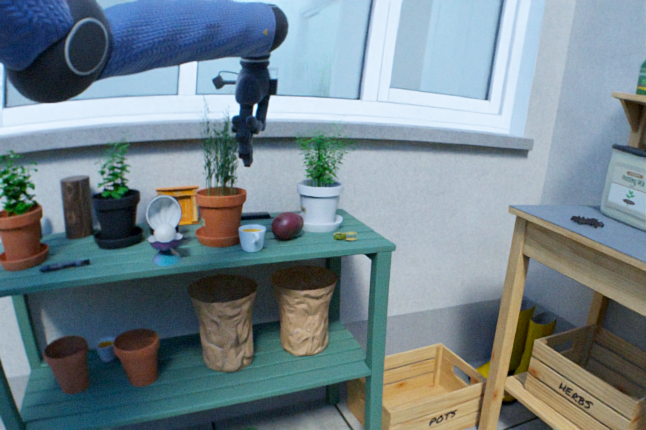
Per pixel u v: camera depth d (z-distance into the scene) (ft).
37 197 2.807
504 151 5.768
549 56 5.559
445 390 6.101
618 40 5.046
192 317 4.180
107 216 2.773
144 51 1.274
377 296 3.945
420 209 5.380
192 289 3.606
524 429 5.635
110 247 2.849
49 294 3.140
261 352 4.136
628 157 4.323
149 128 3.186
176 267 2.803
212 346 3.607
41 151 2.698
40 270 2.302
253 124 2.586
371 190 4.905
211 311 3.428
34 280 2.209
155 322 3.940
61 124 2.899
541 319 6.279
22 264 2.270
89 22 0.940
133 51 1.222
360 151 4.643
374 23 4.368
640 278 3.479
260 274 4.492
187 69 3.465
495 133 5.630
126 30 1.139
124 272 2.574
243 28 1.811
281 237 3.484
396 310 5.743
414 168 5.113
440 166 5.305
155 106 3.419
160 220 2.937
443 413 5.090
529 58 5.538
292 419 5.062
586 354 5.561
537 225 4.272
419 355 5.857
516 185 6.112
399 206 5.195
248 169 4.006
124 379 3.288
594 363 5.569
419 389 6.015
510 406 6.043
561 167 6.092
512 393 5.079
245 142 2.652
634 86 5.010
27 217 2.227
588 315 5.846
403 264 5.541
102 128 2.918
